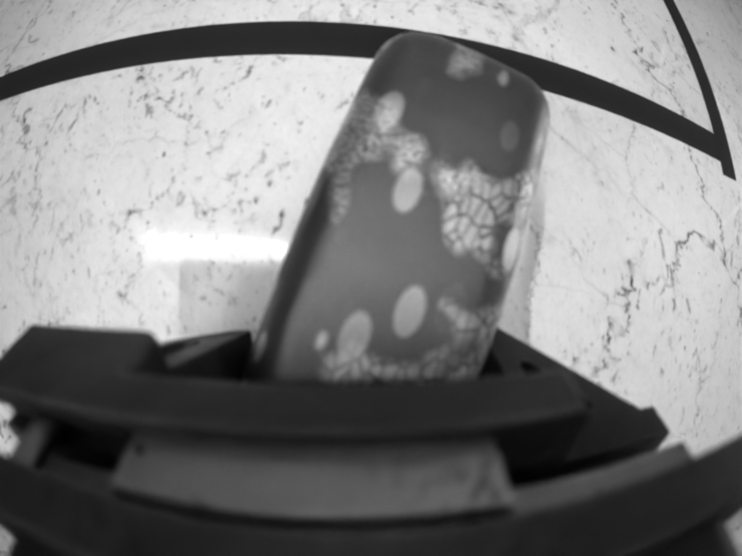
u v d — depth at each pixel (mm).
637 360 133
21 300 107
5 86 109
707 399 137
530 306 128
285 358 69
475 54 79
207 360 63
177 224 118
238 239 120
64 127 114
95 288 112
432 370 72
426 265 73
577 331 130
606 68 143
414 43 77
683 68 154
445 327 72
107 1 119
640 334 134
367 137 74
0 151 108
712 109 154
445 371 72
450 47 78
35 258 109
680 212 142
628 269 135
